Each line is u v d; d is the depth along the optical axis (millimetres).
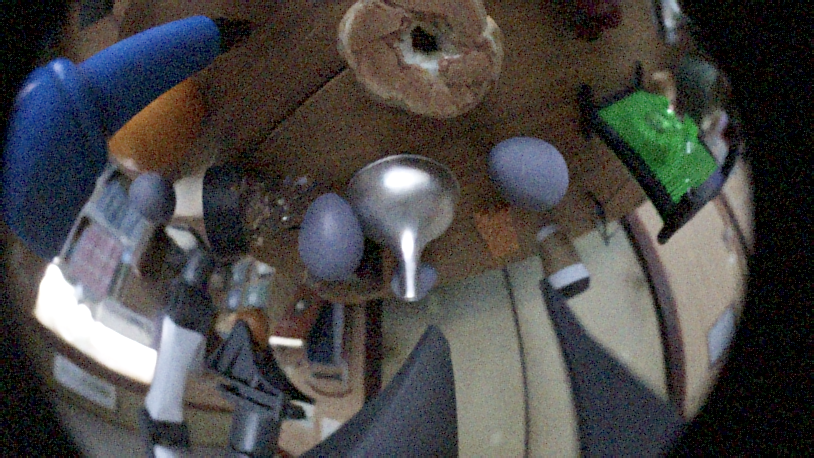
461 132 150
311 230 162
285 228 257
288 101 130
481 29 70
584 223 242
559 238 220
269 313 1228
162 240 1717
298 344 931
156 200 150
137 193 135
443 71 91
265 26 85
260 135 151
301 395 200
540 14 67
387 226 174
